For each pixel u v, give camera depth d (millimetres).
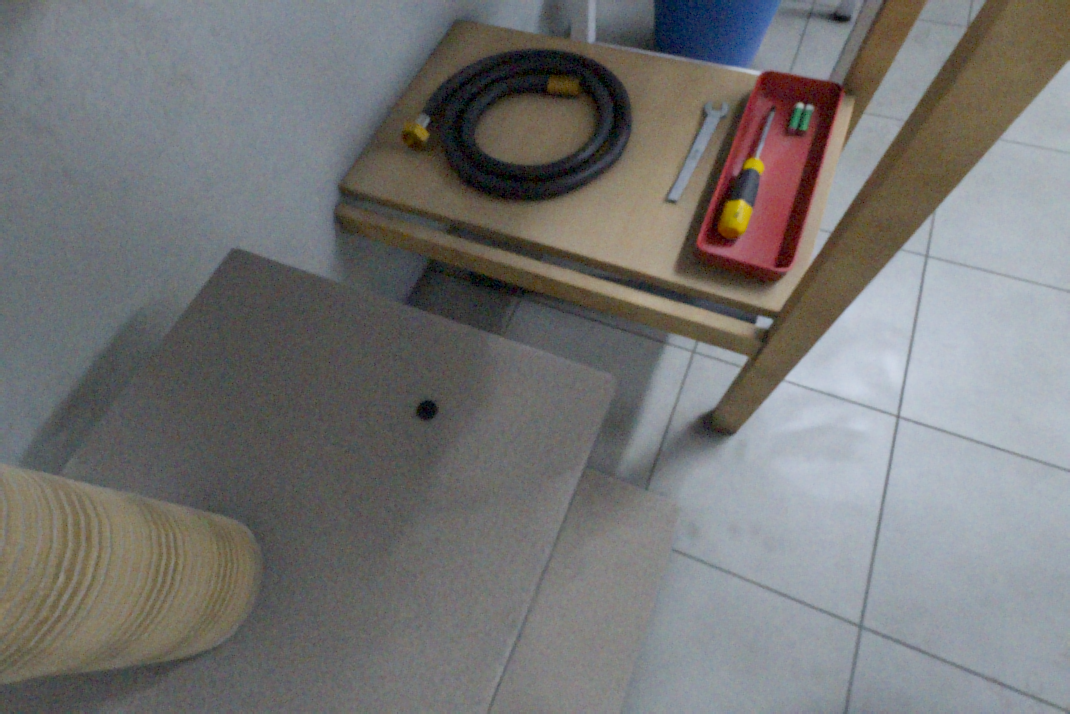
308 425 347
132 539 225
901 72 1029
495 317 887
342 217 671
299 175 600
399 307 378
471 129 659
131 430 357
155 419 359
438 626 290
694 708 639
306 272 399
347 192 669
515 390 344
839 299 428
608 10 1185
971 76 255
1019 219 873
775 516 719
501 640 285
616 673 638
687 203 602
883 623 657
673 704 642
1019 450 725
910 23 561
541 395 341
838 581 680
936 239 871
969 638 642
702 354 826
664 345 838
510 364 352
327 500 325
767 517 720
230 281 401
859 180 934
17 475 194
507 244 946
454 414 341
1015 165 917
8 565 174
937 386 772
